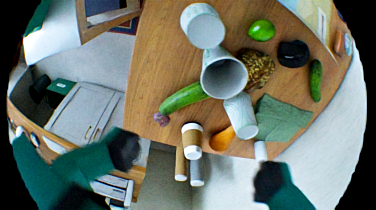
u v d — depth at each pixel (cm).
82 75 122.8
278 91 38.1
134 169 80.0
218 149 44.6
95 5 58.1
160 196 133.4
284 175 5.4
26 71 89.7
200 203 122.4
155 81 36.9
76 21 26.2
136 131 49.6
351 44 19.1
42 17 19.7
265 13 24.9
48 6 18.8
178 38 29.9
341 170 24.7
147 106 42.3
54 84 112.0
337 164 28.5
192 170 83.4
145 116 44.8
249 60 29.5
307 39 26.9
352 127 25.2
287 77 34.9
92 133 88.0
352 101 27.0
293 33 26.8
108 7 60.4
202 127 47.7
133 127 48.3
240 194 79.4
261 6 24.0
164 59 33.1
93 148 5.9
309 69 32.5
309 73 31.9
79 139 80.9
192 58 33.0
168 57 32.8
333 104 38.5
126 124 47.4
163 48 31.4
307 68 32.4
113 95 121.9
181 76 36.0
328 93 37.3
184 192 145.3
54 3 19.7
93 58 112.3
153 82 37.1
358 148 17.1
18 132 54.5
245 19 26.4
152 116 44.8
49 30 25.4
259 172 6.7
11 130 72.2
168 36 29.6
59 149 73.0
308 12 20.4
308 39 26.8
